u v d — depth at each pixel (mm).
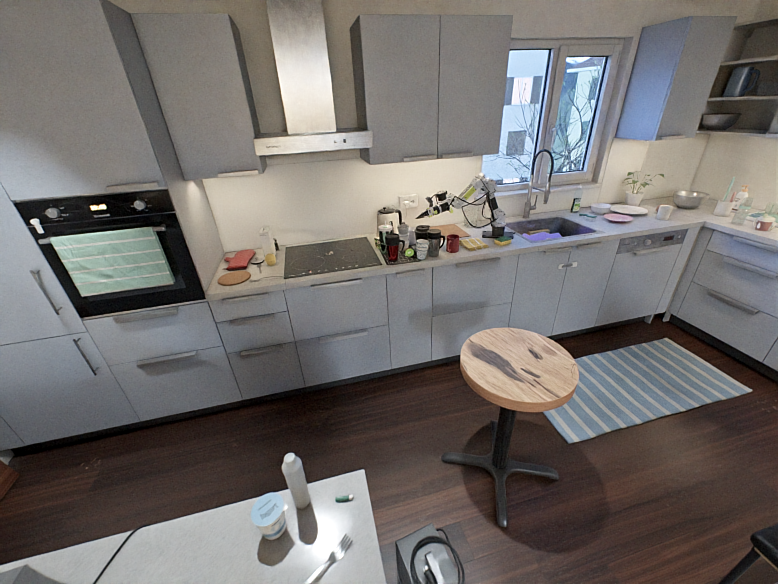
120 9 1366
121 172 1469
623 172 2839
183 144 1701
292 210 2314
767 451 1842
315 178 2256
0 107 1281
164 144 1590
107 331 1771
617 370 2424
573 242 2250
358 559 714
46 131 1346
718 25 2104
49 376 1805
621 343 2693
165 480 1849
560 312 2549
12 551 1575
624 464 1813
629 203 2839
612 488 1706
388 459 1900
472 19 1762
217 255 2145
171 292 1760
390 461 1889
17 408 1842
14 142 1337
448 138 2013
